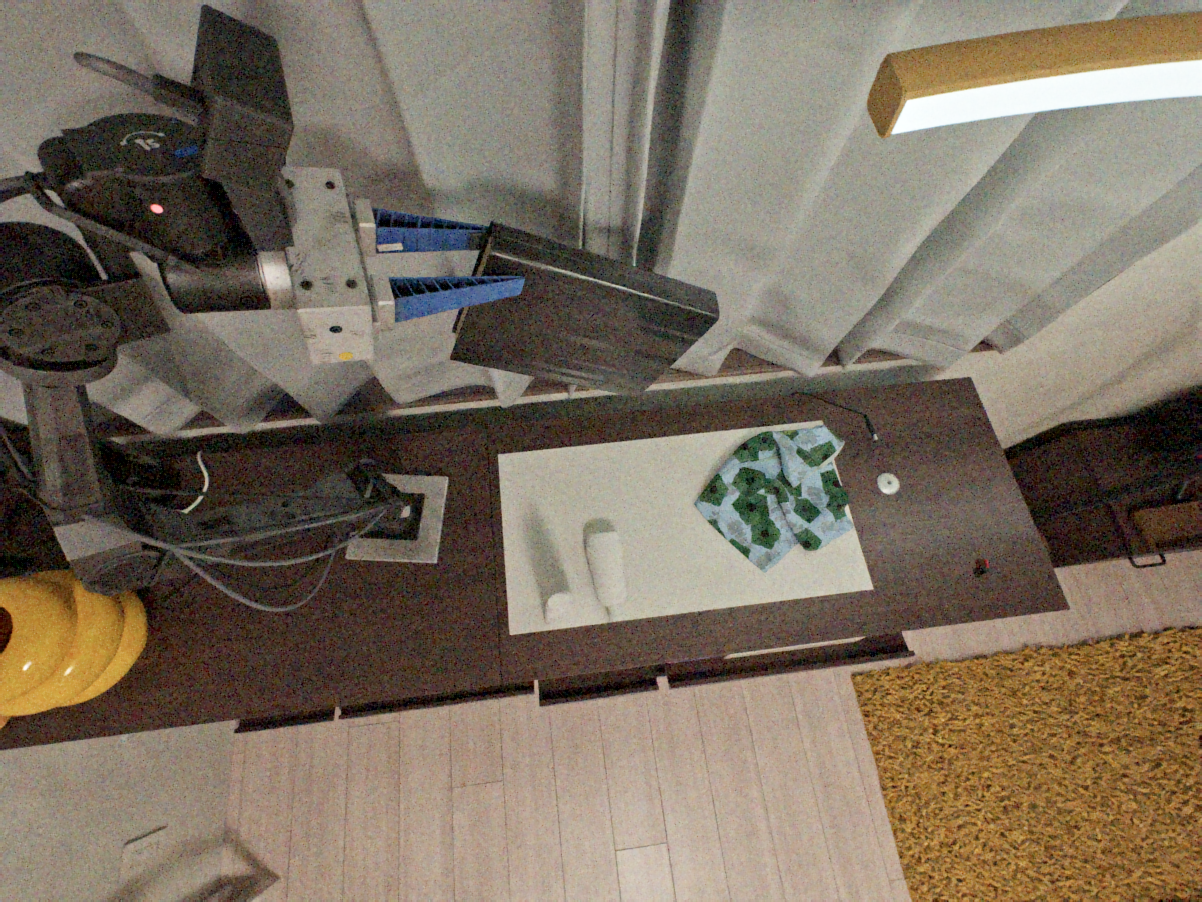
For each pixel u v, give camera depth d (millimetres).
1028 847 1436
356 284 336
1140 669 1625
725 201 595
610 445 900
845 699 1582
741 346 936
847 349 910
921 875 1416
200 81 251
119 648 703
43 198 253
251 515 589
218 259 320
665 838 1448
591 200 531
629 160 494
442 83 419
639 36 396
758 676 1154
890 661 1623
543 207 594
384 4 346
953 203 567
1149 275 826
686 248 671
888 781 1488
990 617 813
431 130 436
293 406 900
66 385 315
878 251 655
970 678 1592
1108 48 187
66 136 261
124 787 1140
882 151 561
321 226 347
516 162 537
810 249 703
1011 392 1236
